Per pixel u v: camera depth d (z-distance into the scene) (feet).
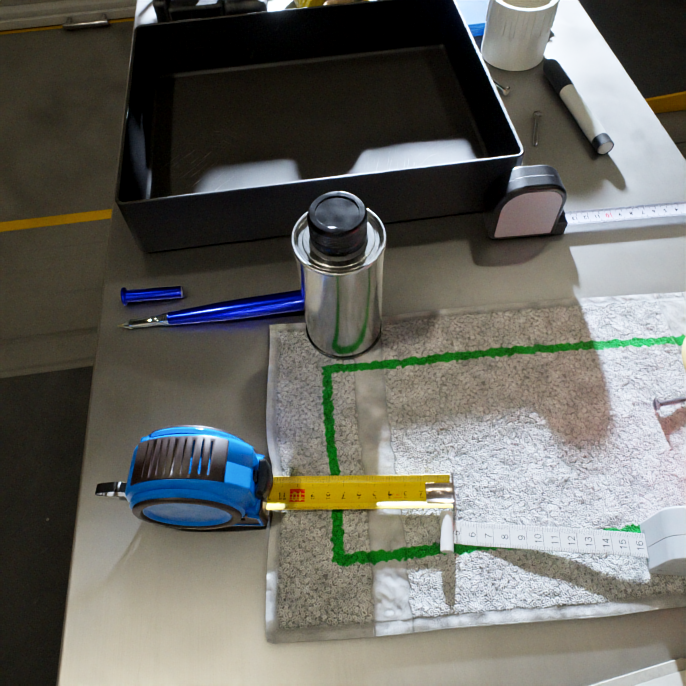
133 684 1.060
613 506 1.194
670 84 6.424
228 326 1.482
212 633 1.101
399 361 1.396
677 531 1.039
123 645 1.095
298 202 1.536
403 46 2.092
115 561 1.178
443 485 1.210
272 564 1.153
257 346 1.447
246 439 1.313
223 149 1.839
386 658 1.070
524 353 1.397
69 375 4.799
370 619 1.094
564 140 1.828
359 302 1.222
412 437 1.289
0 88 7.030
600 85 1.974
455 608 1.100
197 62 2.035
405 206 1.604
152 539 1.199
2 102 6.877
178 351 1.446
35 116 6.713
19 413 4.599
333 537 1.177
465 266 1.565
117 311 1.519
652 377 1.352
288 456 1.274
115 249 1.636
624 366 1.370
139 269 1.594
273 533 1.185
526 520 1.184
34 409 4.616
